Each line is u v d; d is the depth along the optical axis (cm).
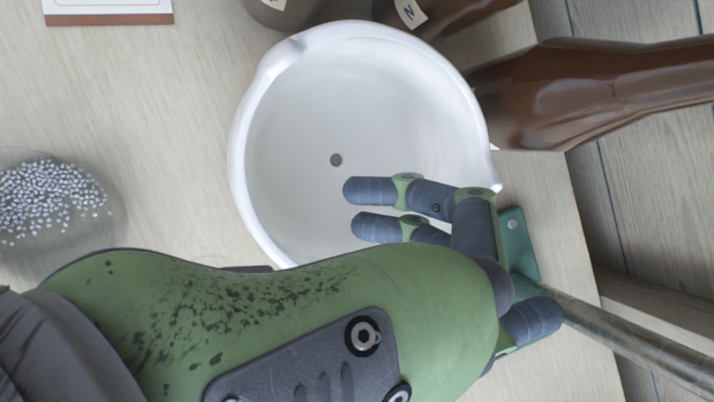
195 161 35.8
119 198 34.7
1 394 5.5
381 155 34.5
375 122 34.2
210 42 35.2
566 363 46.1
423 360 10.4
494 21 40.7
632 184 44.3
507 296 12.6
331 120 33.3
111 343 7.4
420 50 24.9
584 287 45.7
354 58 31.4
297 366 8.7
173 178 35.5
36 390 5.9
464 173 29.0
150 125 34.8
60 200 33.4
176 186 35.6
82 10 32.8
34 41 32.5
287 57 22.1
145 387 7.5
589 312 32.3
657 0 35.8
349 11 37.5
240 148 23.0
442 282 11.1
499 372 44.3
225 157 36.3
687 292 42.7
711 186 36.9
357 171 34.2
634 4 37.7
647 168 42.0
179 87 35.0
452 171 30.9
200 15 34.9
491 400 44.4
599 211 49.8
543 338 43.8
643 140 41.4
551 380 45.8
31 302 7.0
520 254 42.2
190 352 7.9
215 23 35.2
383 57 29.4
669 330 39.7
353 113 33.7
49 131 33.2
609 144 45.3
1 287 7.3
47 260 34.0
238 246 37.2
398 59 28.5
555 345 45.6
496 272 12.7
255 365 8.3
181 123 35.3
